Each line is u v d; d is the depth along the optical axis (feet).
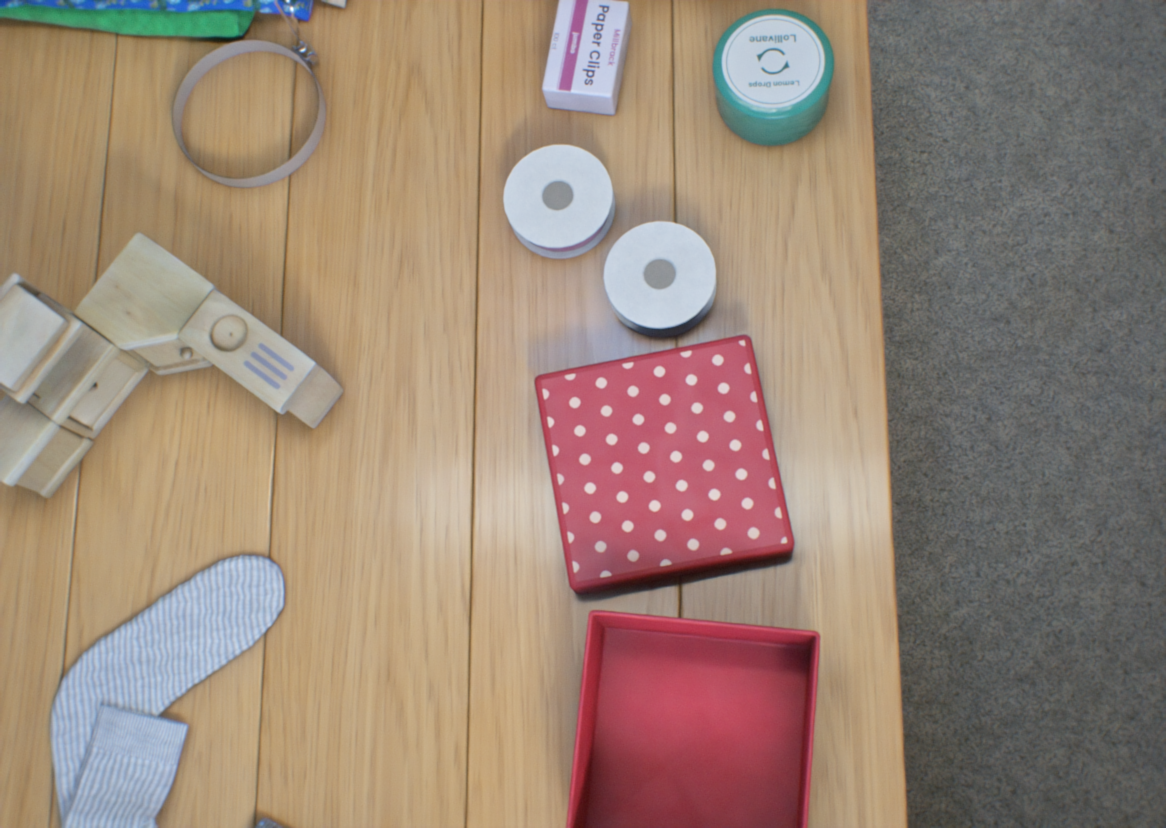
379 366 3.477
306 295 3.539
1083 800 5.398
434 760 3.244
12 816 3.310
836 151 3.488
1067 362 5.792
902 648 5.595
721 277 3.442
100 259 3.618
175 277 3.328
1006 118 6.060
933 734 5.508
